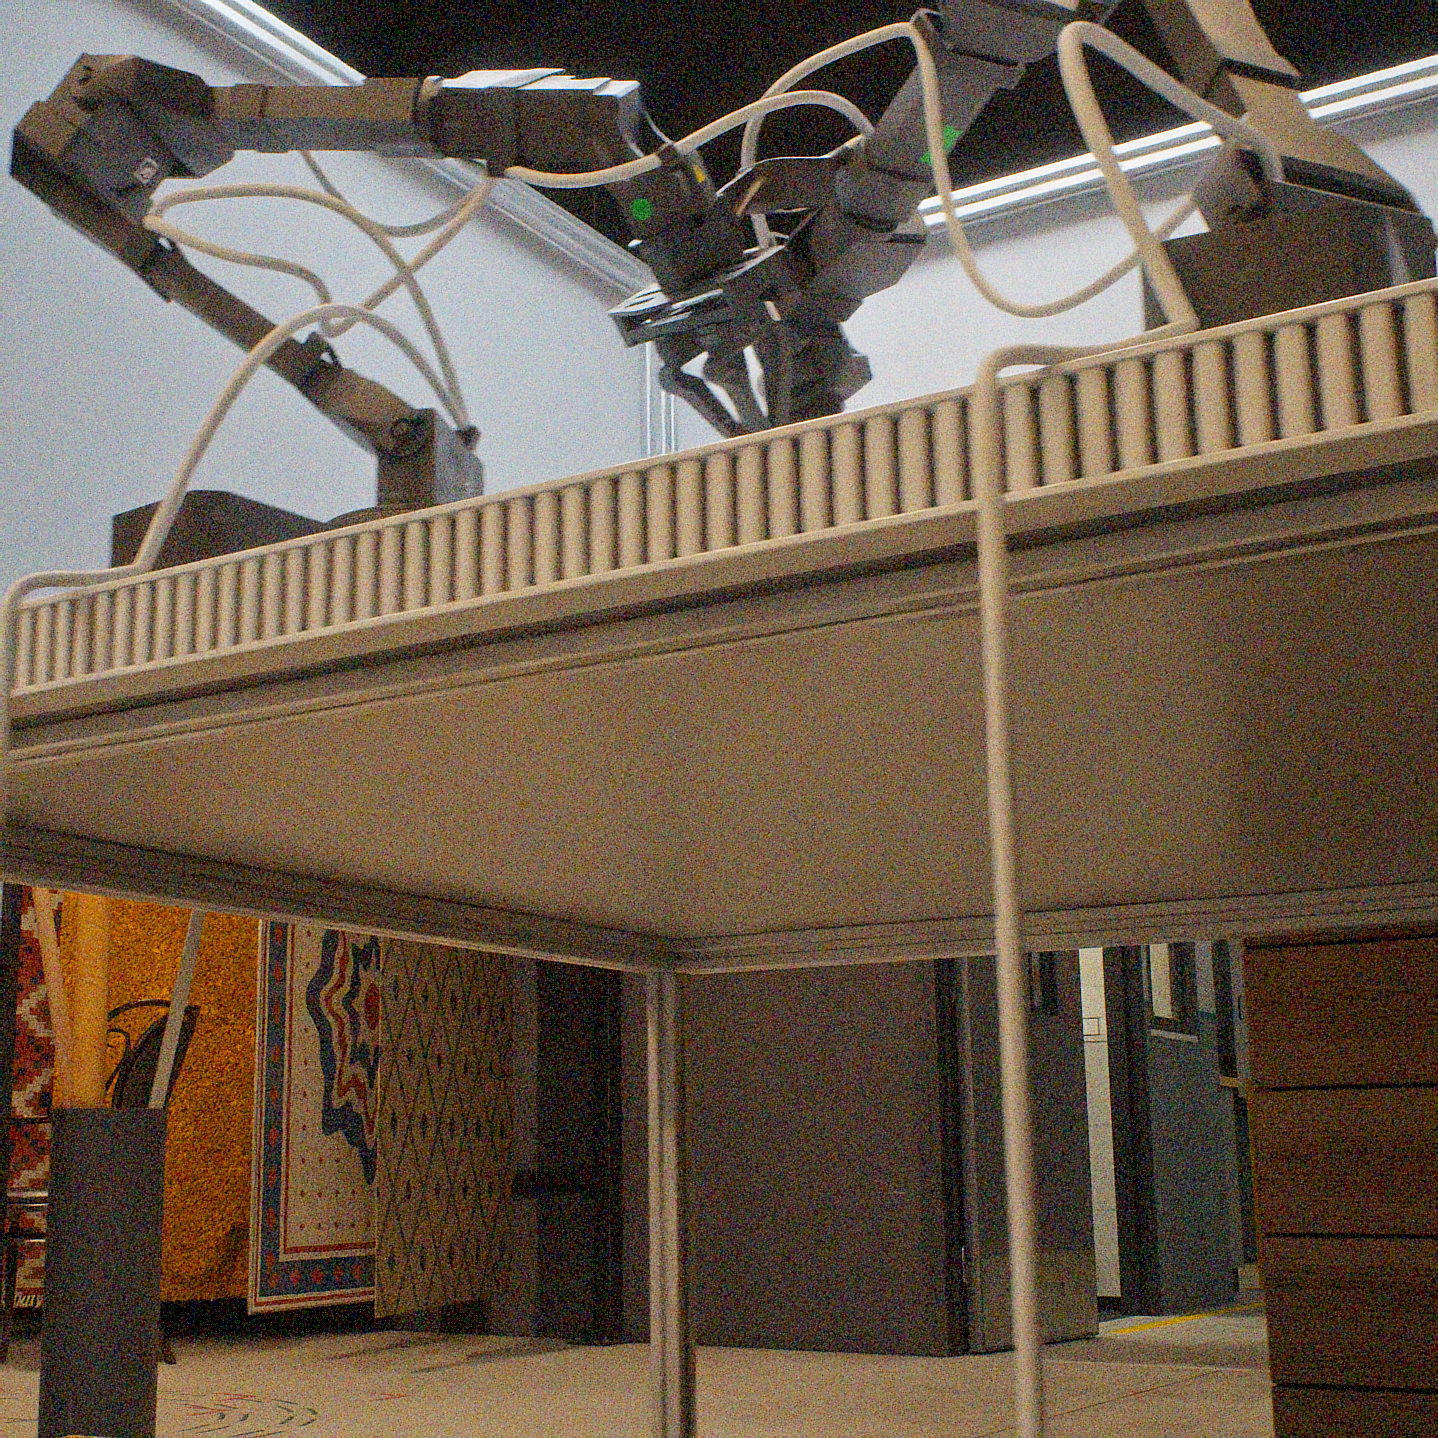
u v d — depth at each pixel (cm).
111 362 155.5
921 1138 585.1
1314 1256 178.4
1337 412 60.2
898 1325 579.5
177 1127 616.3
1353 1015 180.1
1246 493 66.2
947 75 113.2
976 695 100.5
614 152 111.9
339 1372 534.2
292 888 159.1
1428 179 180.3
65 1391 342.3
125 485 155.2
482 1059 615.3
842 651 91.9
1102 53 613.5
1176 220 98.4
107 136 119.0
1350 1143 178.4
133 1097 538.3
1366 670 95.9
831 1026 607.3
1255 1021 184.7
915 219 125.0
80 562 150.4
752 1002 623.4
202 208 166.2
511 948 182.3
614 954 195.9
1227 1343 608.8
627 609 79.2
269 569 83.7
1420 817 136.2
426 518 79.4
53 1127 355.9
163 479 158.7
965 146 634.1
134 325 158.1
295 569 82.9
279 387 171.5
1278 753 114.9
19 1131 623.3
